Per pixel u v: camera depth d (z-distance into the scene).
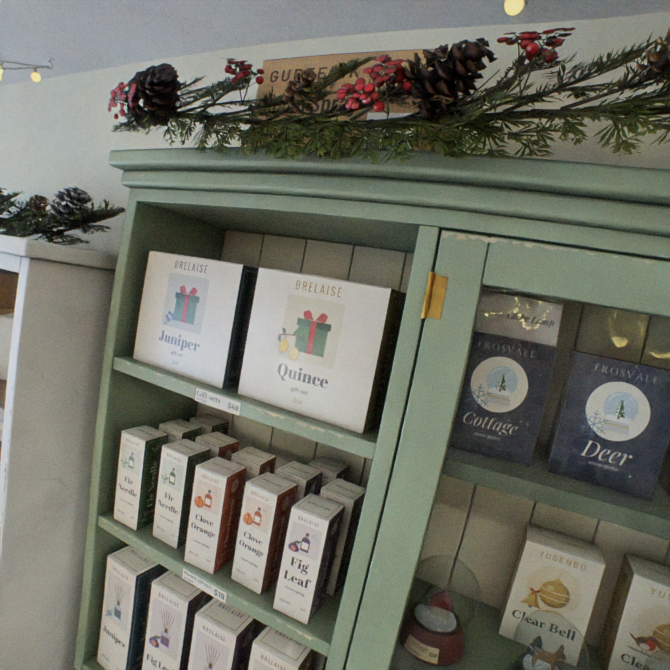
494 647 0.524
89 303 0.666
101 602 0.699
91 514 0.667
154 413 0.747
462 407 0.501
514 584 0.545
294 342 0.539
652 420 0.417
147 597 0.673
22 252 0.548
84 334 0.669
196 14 0.757
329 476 0.662
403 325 0.457
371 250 0.703
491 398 0.489
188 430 0.719
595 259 0.380
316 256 0.744
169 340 0.624
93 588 0.678
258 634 0.633
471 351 0.497
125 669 0.655
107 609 0.677
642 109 0.311
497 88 0.372
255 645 0.558
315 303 0.527
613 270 0.373
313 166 0.469
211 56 0.888
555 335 0.467
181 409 0.811
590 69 0.352
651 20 0.557
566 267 0.391
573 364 0.455
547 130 0.349
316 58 0.569
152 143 0.954
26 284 0.567
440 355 0.441
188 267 0.611
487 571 0.618
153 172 0.594
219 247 0.820
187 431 0.714
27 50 0.996
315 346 0.526
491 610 0.600
